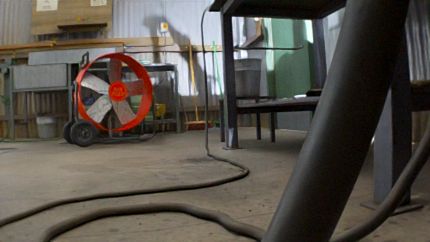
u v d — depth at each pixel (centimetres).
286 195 9.9
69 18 391.7
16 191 87.5
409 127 58.4
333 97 9.3
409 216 53.8
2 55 374.9
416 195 66.2
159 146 222.3
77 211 69.8
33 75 331.5
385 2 8.6
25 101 370.9
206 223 61.6
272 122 213.1
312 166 9.3
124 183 101.7
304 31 258.7
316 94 104.5
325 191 9.0
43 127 344.8
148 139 291.6
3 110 384.6
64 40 391.8
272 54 347.5
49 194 85.5
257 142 219.8
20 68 327.5
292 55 302.0
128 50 412.6
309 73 255.7
